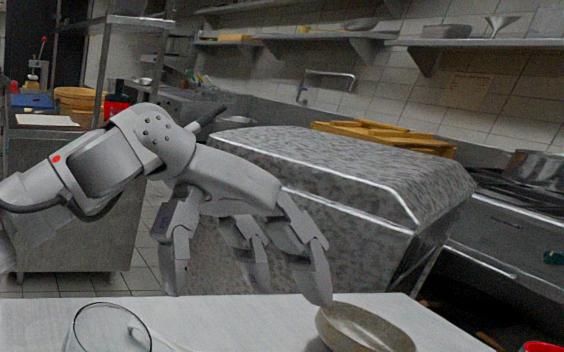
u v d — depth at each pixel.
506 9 1.647
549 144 1.502
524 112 1.578
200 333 0.442
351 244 0.913
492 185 1.365
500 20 1.550
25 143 1.453
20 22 2.634
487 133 1.695
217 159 0.276
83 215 0.268
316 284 0.264
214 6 3.669
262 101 3.105
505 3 1.651
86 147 0.263
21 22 2.635
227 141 1.208
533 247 1.087
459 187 1.059
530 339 1.449
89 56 5.275
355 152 1.185
